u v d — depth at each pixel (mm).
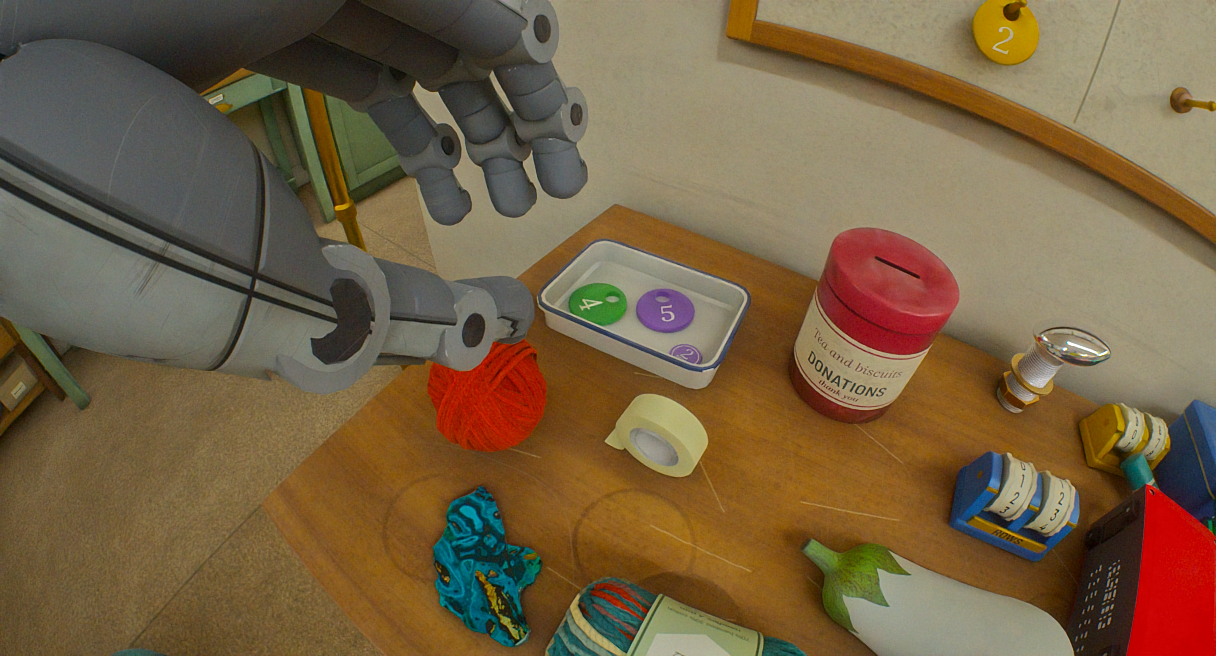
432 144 122
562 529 252
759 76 392
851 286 269
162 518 687
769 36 345
